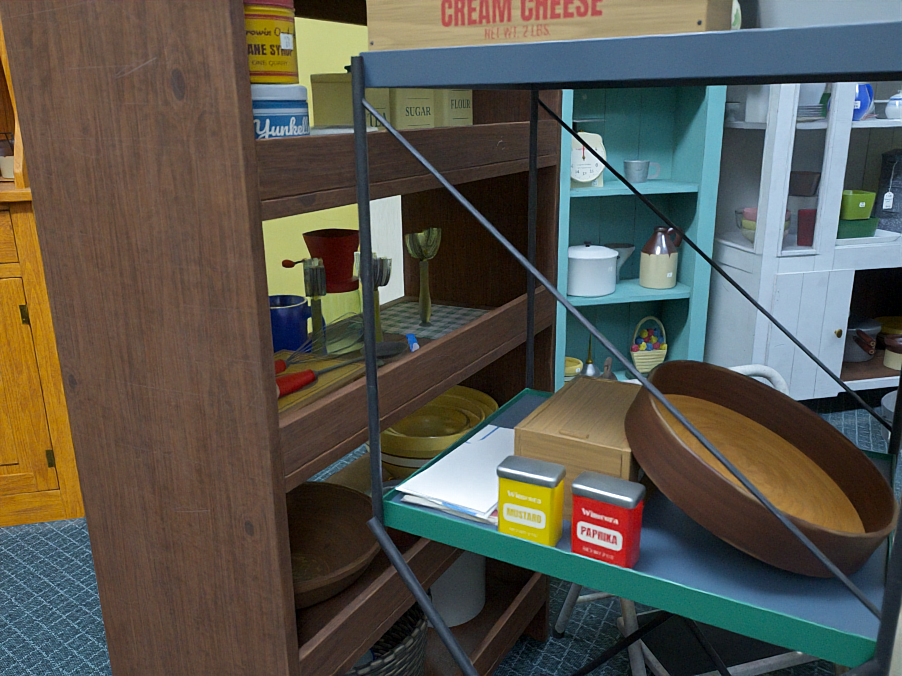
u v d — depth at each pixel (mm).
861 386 2634
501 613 1479
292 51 761
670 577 677
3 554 1920
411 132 903
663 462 675
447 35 637
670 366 799
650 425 697
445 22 634
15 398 1967
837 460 794
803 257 2440
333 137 781
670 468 668
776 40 513
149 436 848
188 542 863
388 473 1396
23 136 822
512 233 1373
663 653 1208
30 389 1962
